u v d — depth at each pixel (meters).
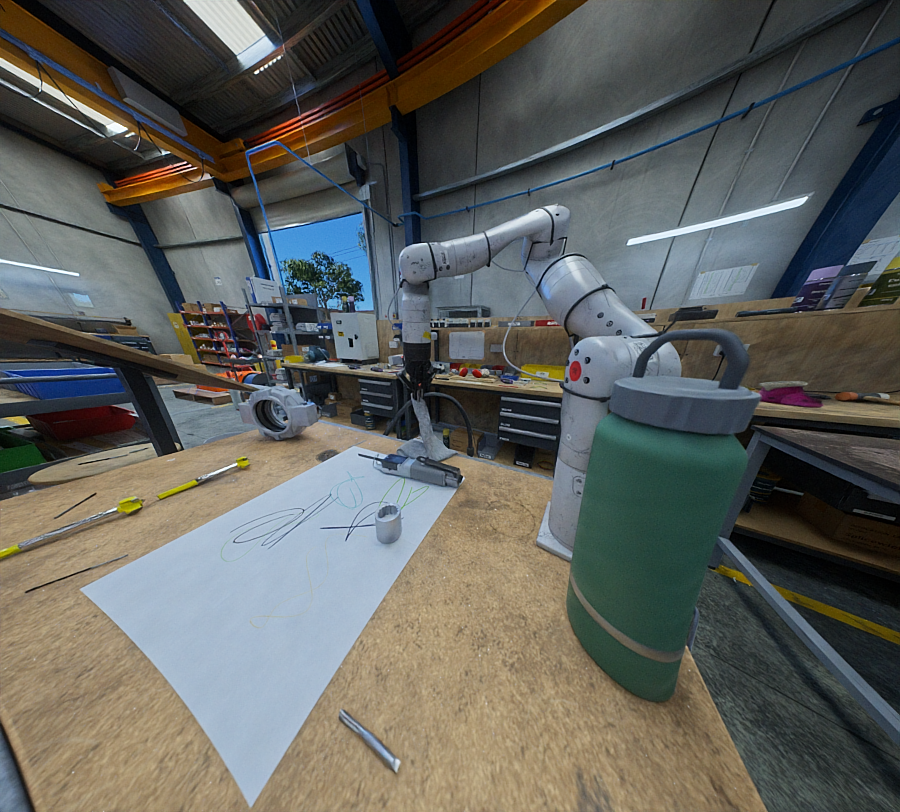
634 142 3.183
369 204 4.700
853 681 0.924
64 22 4.692
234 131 5.757
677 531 0.199
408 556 0.376
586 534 0.256
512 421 1.845
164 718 0.256
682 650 0.241
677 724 0.248
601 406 0.293
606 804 0.213
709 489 0.186
